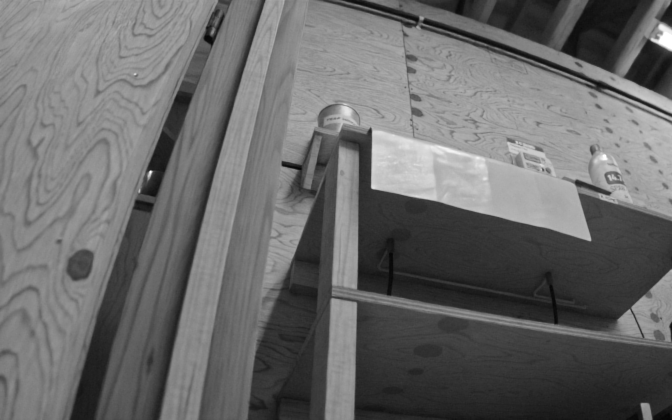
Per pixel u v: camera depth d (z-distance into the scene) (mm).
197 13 887
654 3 2326
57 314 499
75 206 589
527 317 1346
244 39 986
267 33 985
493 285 1319
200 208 716
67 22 845
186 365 558
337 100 1749
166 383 541
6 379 446
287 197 1434
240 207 736
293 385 1009
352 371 721
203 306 608
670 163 2191
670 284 1661
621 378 984
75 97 713
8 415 424
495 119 1942
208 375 577
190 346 574
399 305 807
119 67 765
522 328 841
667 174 2118
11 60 765
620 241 1185
